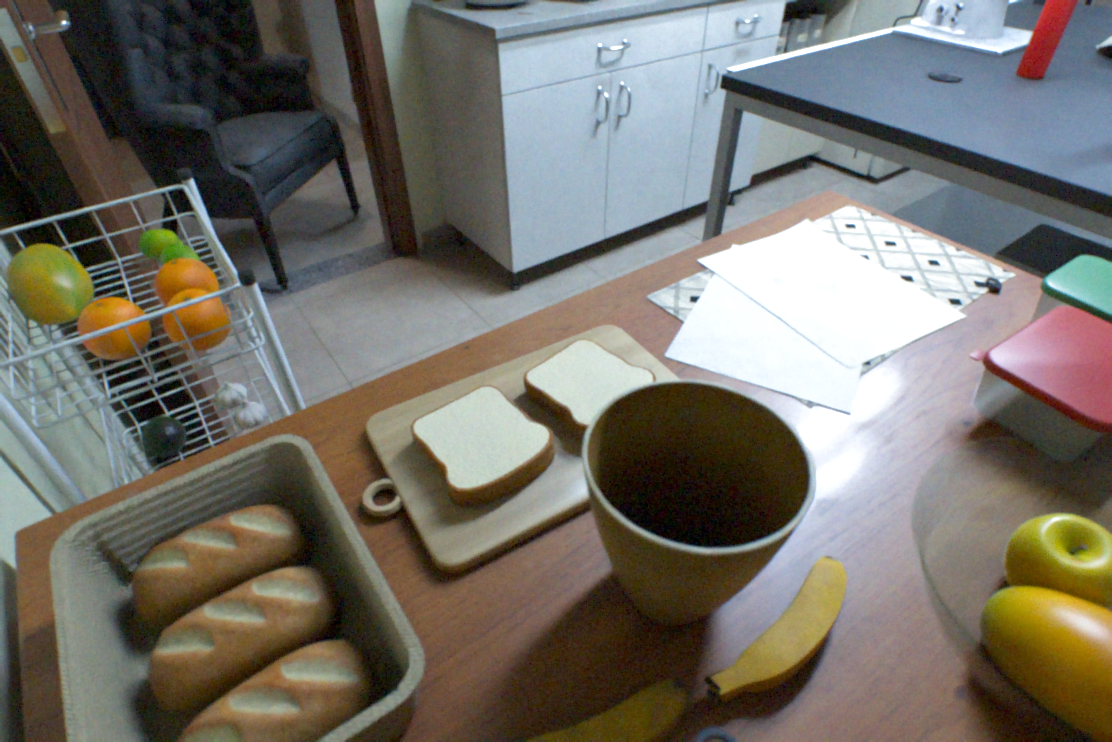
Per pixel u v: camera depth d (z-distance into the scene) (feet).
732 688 1.369
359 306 7.028
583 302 2.646
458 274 7.510
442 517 1.763
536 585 1.648
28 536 1.780
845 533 1.753
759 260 2.874
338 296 7.191
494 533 1.720
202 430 5.574
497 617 1.581
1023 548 1.496
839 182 9.358
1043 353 1.990
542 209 6.631
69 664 1.251
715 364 2.318
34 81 2.991
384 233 8.031
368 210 8.864
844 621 1.555
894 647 1.501
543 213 6.669
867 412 2.119
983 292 2.659
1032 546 1.476
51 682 1.461
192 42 6.939
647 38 6.213
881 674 1.452
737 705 1.408
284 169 6.861
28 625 1.571
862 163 9.229
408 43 6.490
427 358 2.377
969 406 2.132
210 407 4.531
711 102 7.244
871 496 1.849
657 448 1.592
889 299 2.620
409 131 7.027
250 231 8.451
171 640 1.388
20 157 5.077
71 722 1.165
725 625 1.554
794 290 2.678
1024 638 1.315
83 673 1.260
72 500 2.372
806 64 4.537
